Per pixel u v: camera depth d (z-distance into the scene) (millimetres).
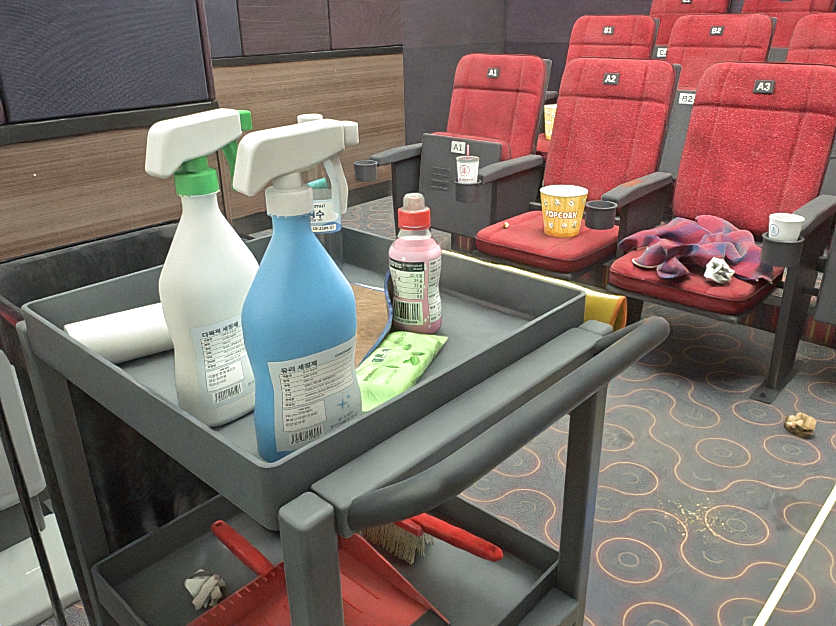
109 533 1029
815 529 1799
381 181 5001
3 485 1584
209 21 3737
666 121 2766
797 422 2171
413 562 974
